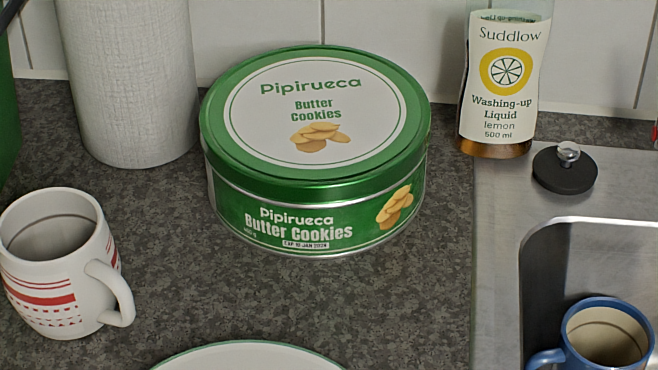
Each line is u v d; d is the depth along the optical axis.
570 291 0.853
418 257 0.774
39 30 0.924
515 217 0.803
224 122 0.776
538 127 0.894
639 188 0.829
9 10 0.750
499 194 0.824
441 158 0.862
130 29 0.754
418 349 0.706
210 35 0.907
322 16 0.879
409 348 0.707
